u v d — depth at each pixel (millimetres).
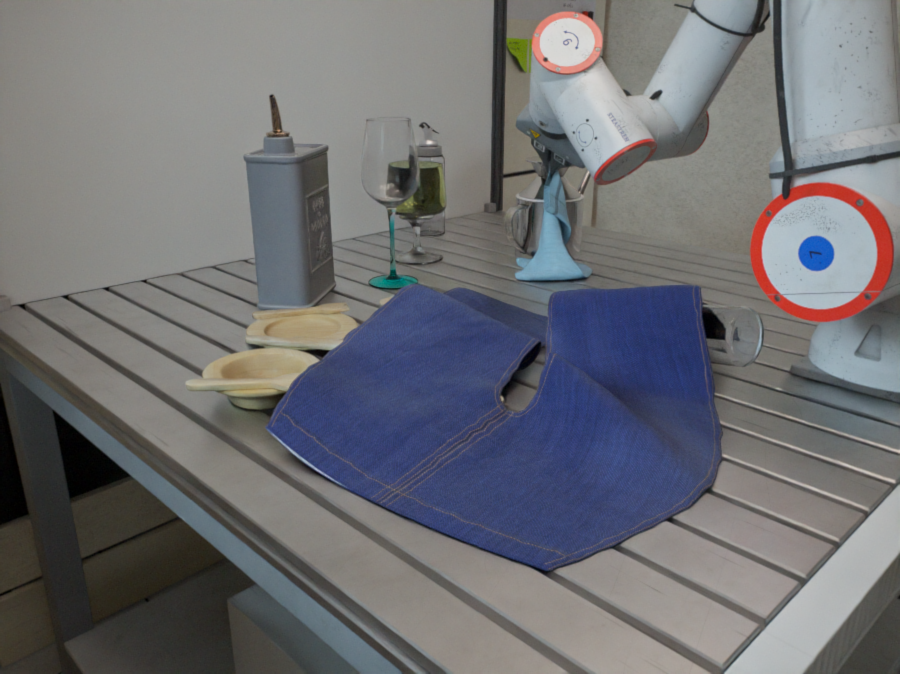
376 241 1403
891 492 623
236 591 1270
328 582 507
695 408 737
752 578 506
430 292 864
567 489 602
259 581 601
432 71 1464
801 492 603
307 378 716
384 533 553
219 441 685
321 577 512
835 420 720
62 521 1119
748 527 559
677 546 538
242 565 617
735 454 660
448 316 833
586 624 465
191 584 1288
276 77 1241
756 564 519
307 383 710
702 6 848
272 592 588
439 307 844
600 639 454
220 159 1208
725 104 1867
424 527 560
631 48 2004
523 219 1246
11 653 1439
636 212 2111
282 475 640
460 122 1546
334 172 1364
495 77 1573
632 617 474
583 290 839
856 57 615
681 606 480
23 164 1020
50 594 1153
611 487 601
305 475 629
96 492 1495
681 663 436
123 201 1121
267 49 1219
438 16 1442
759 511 584
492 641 452
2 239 1024
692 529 563
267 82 1232
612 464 620
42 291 1074
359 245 1375
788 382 801
